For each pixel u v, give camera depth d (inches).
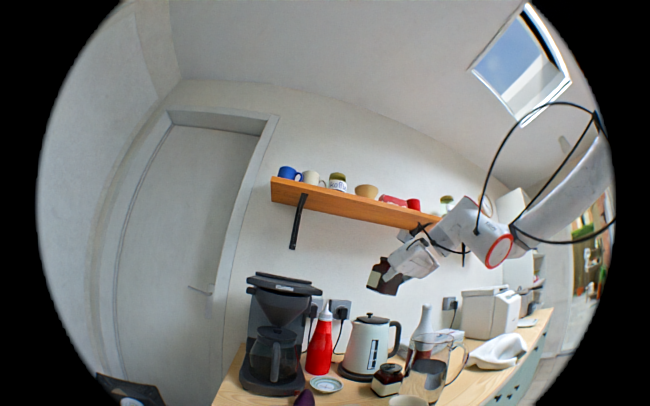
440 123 45.47
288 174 28.22
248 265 26.58
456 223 13.25
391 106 44.81
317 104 43.00
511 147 41.52
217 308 22.57
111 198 20.78
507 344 10.08
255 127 39.67
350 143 40.55
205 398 16.54
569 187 3.67
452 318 31.42
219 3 16.82
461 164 52.33
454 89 33.25
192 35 23.12
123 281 20.67
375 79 37.79
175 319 23.13
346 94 43.85
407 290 31.53
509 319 16.54
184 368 18.74
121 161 23.88
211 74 37.03
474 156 53.37
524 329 14.77
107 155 18.06
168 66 27.15
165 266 26.47
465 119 40.62
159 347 18.55
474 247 10.51
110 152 18.85
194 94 35.42
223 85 38.65
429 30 21.35
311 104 42.48
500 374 6.84
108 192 20.68
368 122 45.17
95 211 16.65
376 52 30.58
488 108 33.42
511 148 41.91
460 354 17.37
